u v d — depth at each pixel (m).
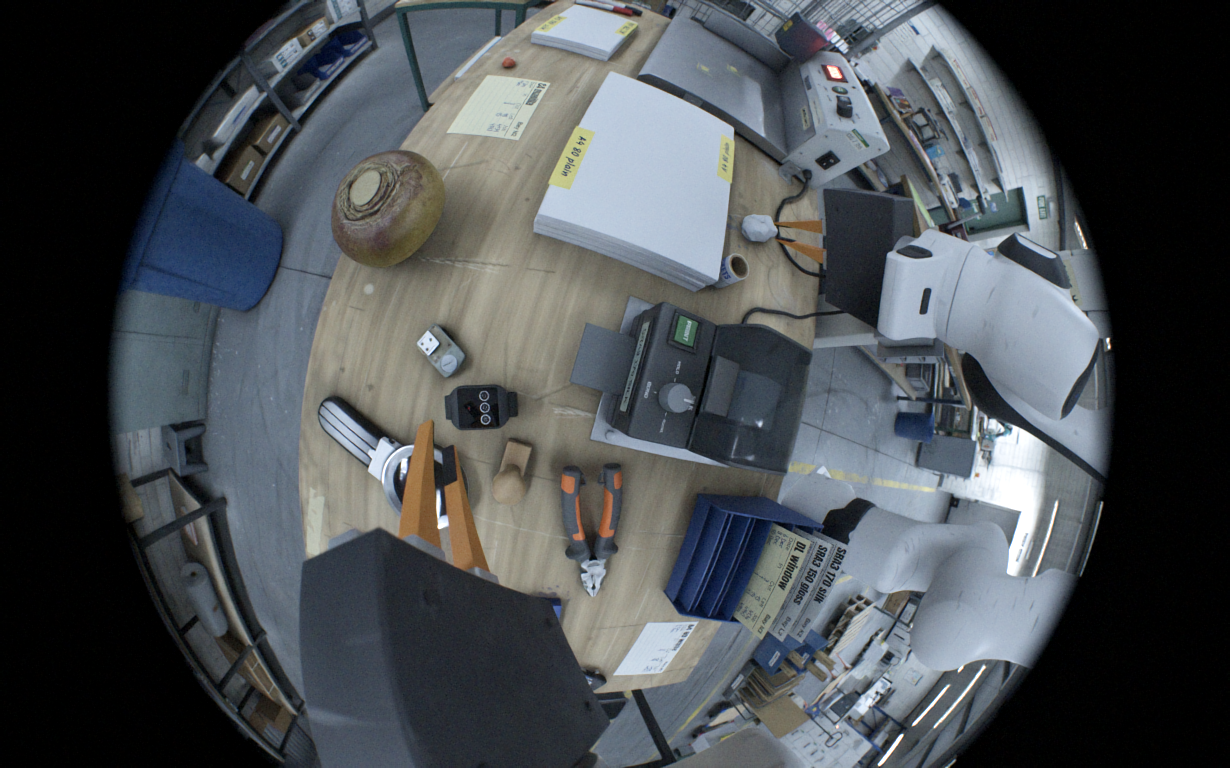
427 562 0.067
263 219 0.518
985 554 0.095
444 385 0.272
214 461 0.557
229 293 0.459
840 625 1.957
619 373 0.284
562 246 0.298
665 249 0.282
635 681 0.359
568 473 0.283
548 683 0.076
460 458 0.280
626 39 0.296
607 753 1.367
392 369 0.255
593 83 0.290
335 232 0.160
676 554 0.357
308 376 0.220
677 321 0.248
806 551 0.246
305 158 0.656
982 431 2.126
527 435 0.299
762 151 0.379
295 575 0.752
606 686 0.344
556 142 0.286
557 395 0.306
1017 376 0.057
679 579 0.334
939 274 0.104
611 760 1.395
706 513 0.331
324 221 0.782
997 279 0.062
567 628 0.320
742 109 0.325
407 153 0.163
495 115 0.259
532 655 0.083
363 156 0.796
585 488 0.318
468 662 0.051
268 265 0.633
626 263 0.319
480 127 0.256
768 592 0.267
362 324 0.241
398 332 0.255
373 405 0.249
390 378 0.255
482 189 0.268
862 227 0.172
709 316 0.351
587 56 0.282
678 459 0.348
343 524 0.236
